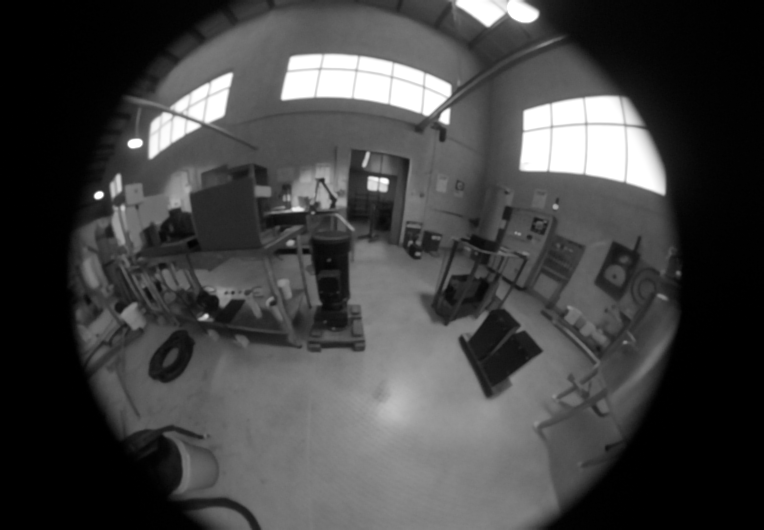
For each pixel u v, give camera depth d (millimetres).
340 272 719
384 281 1833
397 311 1334
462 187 2804
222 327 780
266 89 949
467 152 2329
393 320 1220
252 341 781
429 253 3142
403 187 2800
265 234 556
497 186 607
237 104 903
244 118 1160
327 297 774
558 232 1228
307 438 366
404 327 1152
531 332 1003
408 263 2483
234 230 392
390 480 225
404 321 1217
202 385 346
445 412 523
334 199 1973
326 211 2026
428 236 3056
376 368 799
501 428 344
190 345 479
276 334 901
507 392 538
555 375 480
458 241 964
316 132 1796
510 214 686
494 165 2297
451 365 812
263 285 1431
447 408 543
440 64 988
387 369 797
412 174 2546
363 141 2059
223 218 355
